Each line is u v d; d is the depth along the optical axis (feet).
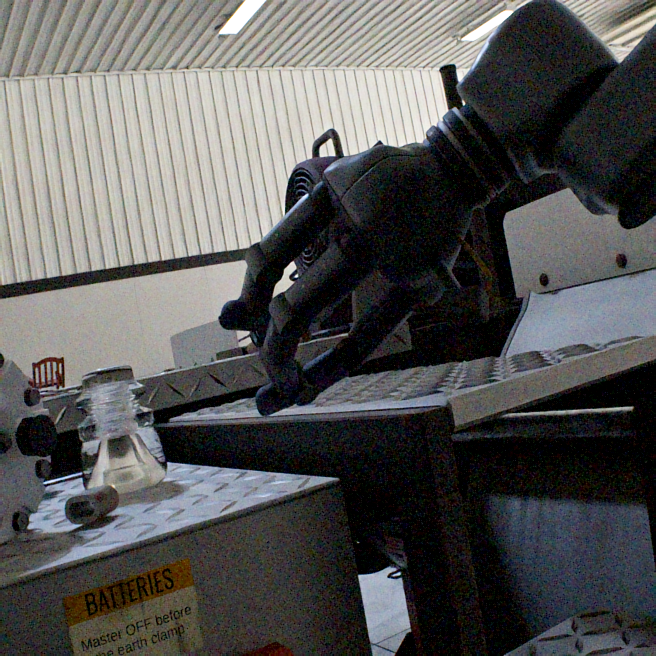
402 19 41.077
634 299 3.546
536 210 4.120
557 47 1.475
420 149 1.603
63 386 5.702
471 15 42.077
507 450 3.788
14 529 1.849
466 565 1.739
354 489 2.011
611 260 3.739
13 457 1.856
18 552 1.701
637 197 1.405
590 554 3.174
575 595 3.214
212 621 1.636
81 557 1.521
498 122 1.527
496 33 1.552
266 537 1.721
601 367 2.031
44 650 1.453
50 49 34.502
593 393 2.445
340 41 42.471
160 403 3.653
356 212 1.540
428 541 1.758
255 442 2.511
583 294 3.897
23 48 33.831
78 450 3.499
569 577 3.256
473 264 7.152
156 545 1.593
